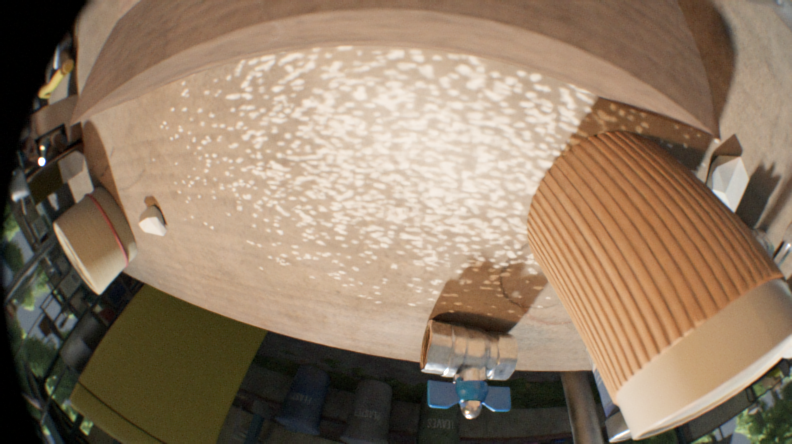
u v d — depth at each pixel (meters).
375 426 1.810
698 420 2.317
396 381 2.157
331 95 0.090
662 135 0.090
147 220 0.117
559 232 0.098
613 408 0.128
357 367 2.017
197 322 0.932
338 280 0.167
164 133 0.087
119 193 0.110
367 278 0.164
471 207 0.126
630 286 0.061
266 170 0.114
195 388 0.791
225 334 1.088
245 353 1.181
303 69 0.081
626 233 0.066
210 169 0.110
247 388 2.145
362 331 0.207
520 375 1.988
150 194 0.116
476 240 0.141
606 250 0.072
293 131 0.101
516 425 2.466
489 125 0.098
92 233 0.085
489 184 0.117
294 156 0.110
